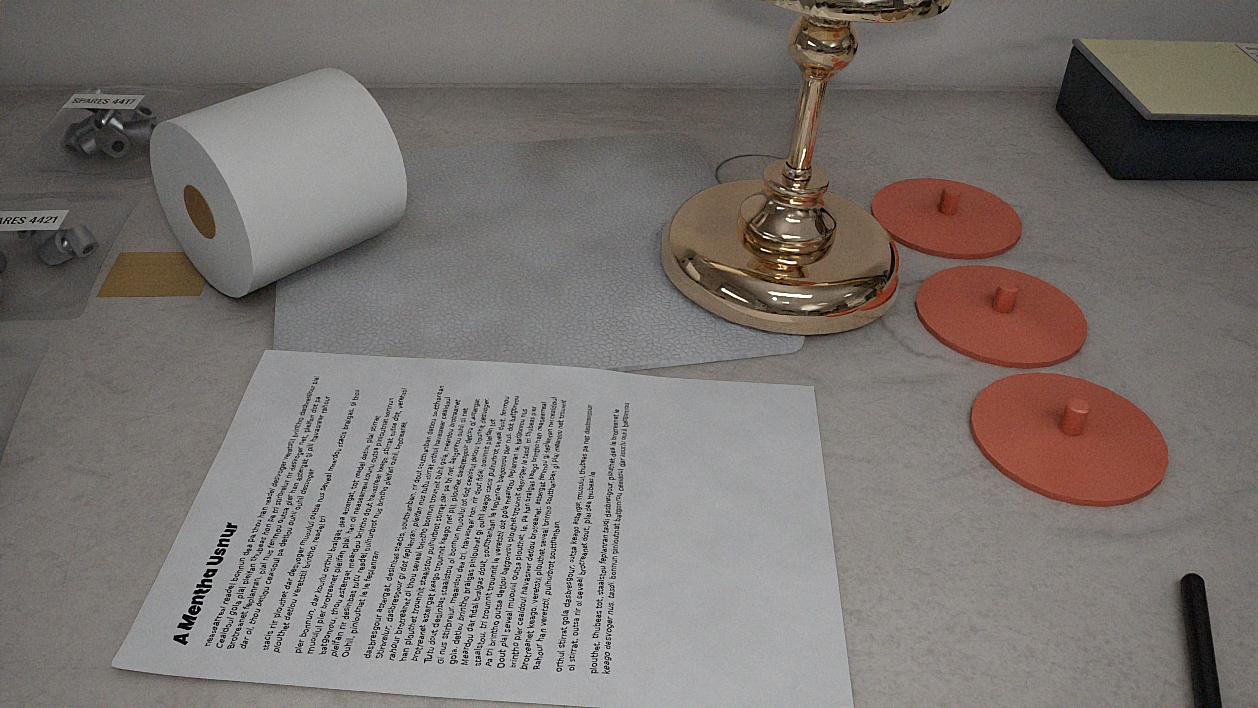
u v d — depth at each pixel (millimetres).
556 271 680
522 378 597
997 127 869
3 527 505
